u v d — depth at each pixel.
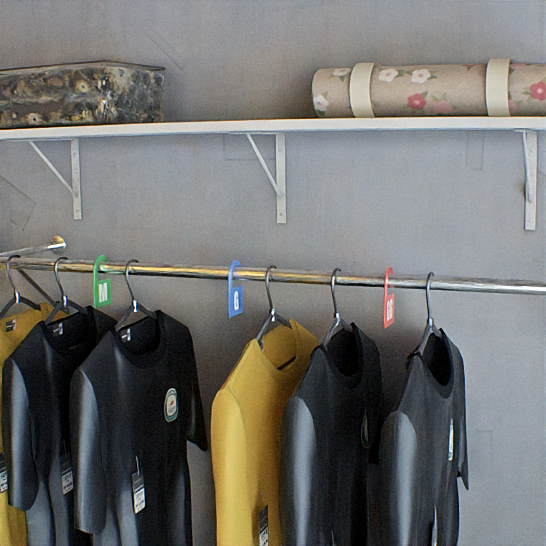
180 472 1.851
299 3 1.751
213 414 1.397
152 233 1.968
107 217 2.006
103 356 1.554
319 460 1.396
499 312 1.702
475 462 1.769
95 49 1.948
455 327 1.741
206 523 2.043
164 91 1.842
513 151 1.640
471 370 1.742
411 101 1.438
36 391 1.627
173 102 1.895
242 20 1.803
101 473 1.527
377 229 1.769
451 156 1.688
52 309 1.883
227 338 1.939
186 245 1.940
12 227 2.116
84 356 1.752
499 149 1.650
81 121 1.674
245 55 1.814
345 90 1.478
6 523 1.714
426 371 1.373
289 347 1.699
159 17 1.874
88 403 1.496
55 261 1.715
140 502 1.646
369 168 1.754
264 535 1.479
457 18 1.637
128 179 1.969
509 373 1.713
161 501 1.777
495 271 1.692
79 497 1.488
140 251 1.988
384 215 1.759
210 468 2.013
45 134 1.680
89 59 1.958
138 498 1.639
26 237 2.105
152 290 1.992
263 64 1.802
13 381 1.568
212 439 1.396
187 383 1.841
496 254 1.686
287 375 1.554
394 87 1.442
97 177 1.999
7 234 2.126
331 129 1.532
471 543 1.801
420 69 1.436
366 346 1.663
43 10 1.984
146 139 1.935
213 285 1.931
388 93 1.448
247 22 1.800
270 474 1.519
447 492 1.656
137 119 1.740
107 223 2.009
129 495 1.630
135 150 1.950
